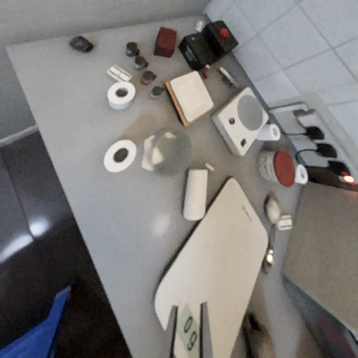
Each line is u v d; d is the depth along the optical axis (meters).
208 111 0.429
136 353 0.202
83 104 0.291
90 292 0.637
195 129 0.385
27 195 0.663
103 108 0.304
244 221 0.332
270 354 0.231
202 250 0.273
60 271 0.623
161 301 0.222
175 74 0.427
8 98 0.434
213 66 0.520
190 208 0.277
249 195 0.381
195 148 0.363
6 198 0.633
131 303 0.218
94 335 0.599
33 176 0.694
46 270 0.608
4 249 0.583
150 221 0.266
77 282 0.632
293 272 0.329
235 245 0.303
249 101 0.464
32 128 0.698
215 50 0.448
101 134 0.284
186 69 0.455
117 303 0.212
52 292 0.594
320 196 0.433
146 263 0.242
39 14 0.276
